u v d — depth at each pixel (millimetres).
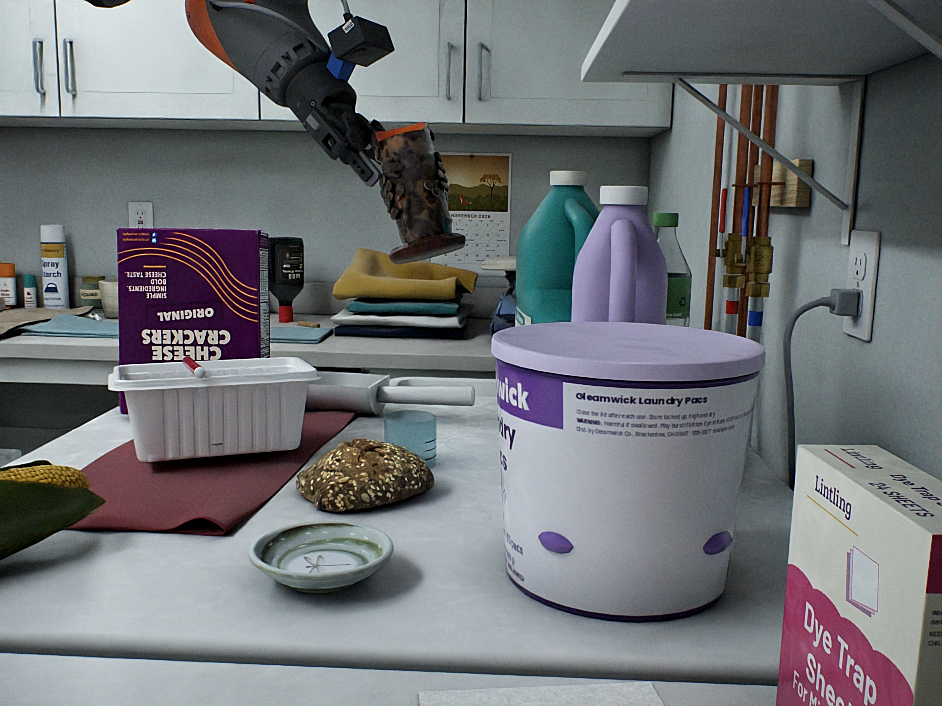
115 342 1990
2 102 2169
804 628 425
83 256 2558
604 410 519
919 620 326
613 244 737
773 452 1250
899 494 362
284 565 601
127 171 2512
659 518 532
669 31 733
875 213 922
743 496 790
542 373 533
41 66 2151
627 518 531
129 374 871
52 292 2464
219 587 585
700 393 518
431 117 2130
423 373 1957
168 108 2154
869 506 364
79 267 2563
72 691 459
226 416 822
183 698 455
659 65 914
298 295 2528
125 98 2154
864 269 929
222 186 2507
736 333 1470
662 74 960
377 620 544
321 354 1934
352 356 1932
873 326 919
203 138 2487
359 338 2118
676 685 477
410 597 576
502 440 588
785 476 1193
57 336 2056
